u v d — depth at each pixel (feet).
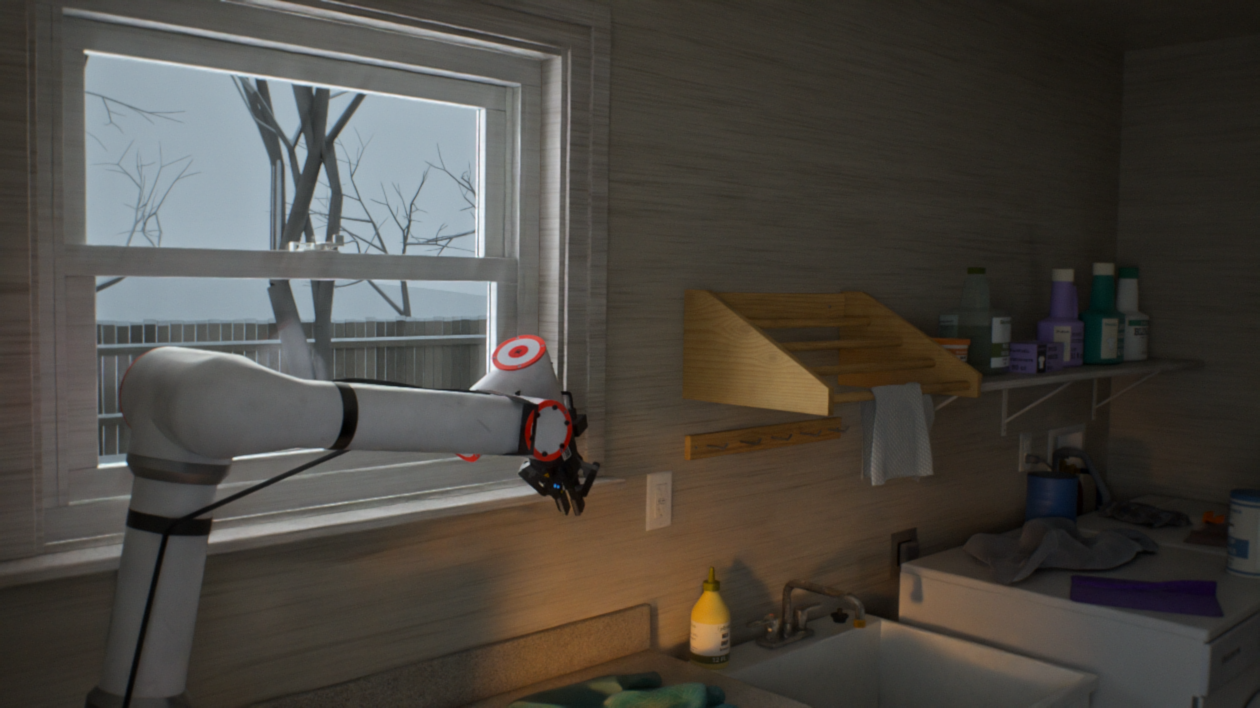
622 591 7.046
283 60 5.611
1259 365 10.980
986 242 9.997
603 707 5.949
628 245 6.907
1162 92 11.571
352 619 5.701
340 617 5.652
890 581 9.214
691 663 7.305
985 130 9.874
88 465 4.950
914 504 9.403
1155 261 11.685
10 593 4.564
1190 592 7.754
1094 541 8.833
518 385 5.026
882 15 8.668
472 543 6.206
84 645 4.782
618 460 6.955
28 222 4.501
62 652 4.720
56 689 4.710
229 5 5.248
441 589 6.077
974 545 8.701
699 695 5.923
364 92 5.997
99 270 4.935
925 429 7.153
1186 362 10.952
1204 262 11.328
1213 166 11.231
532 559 6.515
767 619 7.708
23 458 4.538
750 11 7.578
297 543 5.462
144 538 3.999
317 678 5.579
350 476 5.850
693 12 7.190
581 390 6.658
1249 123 10.970
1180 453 11.562
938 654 8.032
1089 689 7.142
